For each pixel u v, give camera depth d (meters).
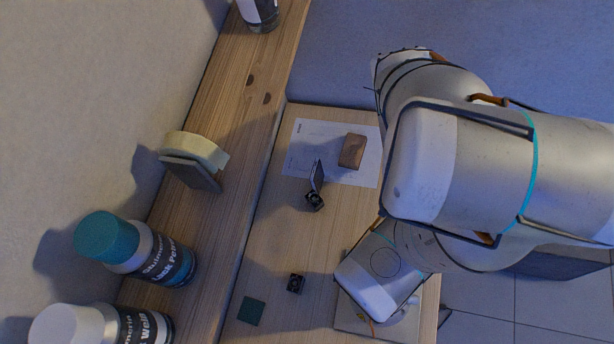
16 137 0.411
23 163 0.422
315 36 1.018
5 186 0.406
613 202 0.259
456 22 0.878
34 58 0.418
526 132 0.267
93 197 0.528
